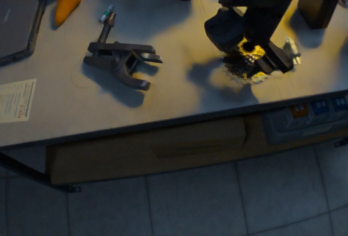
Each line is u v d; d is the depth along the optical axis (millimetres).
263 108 497
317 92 477
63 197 1200
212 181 1168
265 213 1080
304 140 977
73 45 590
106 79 538
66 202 1188
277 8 341
